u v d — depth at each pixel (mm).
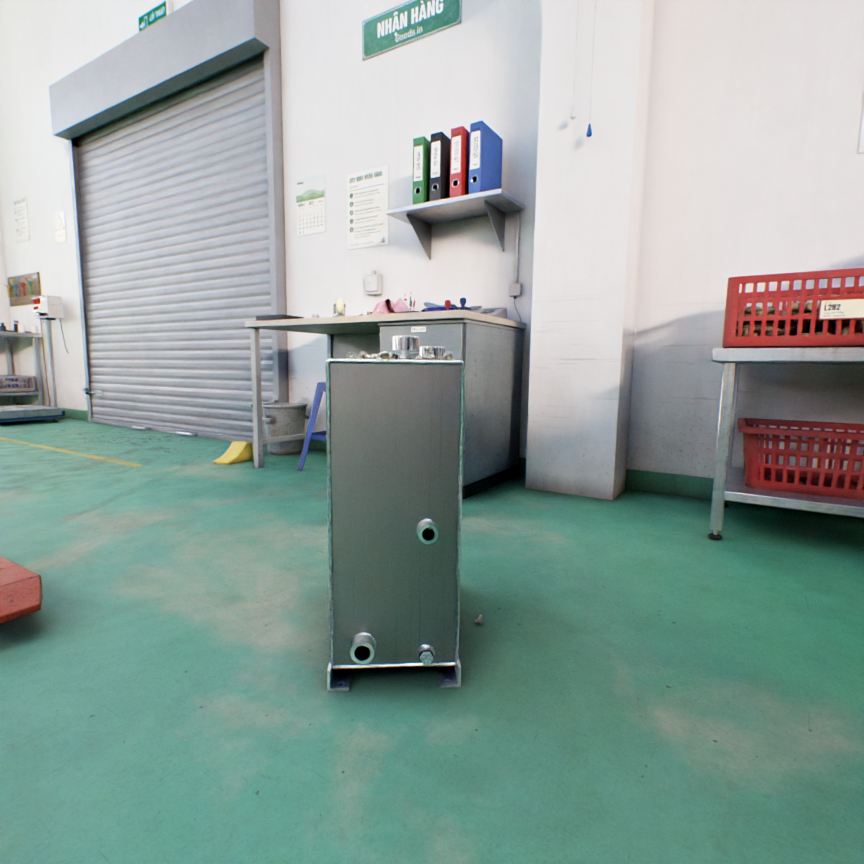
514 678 891
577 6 1954
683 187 2087
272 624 1066
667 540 1624
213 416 3735
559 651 978
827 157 1841
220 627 1051
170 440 3623
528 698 837
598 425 2117
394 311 2243
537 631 1051
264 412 3082
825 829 604
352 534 844
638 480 2288
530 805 632
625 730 766
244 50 3099
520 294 2478
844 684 885
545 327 2192
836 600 1211
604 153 1999
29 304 5264
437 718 787
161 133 3804
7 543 1523
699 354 2117
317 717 786
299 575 1317
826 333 1478
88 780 662
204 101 3526
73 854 562
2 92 5105
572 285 2115
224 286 3566
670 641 1019
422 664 879
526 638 1023
